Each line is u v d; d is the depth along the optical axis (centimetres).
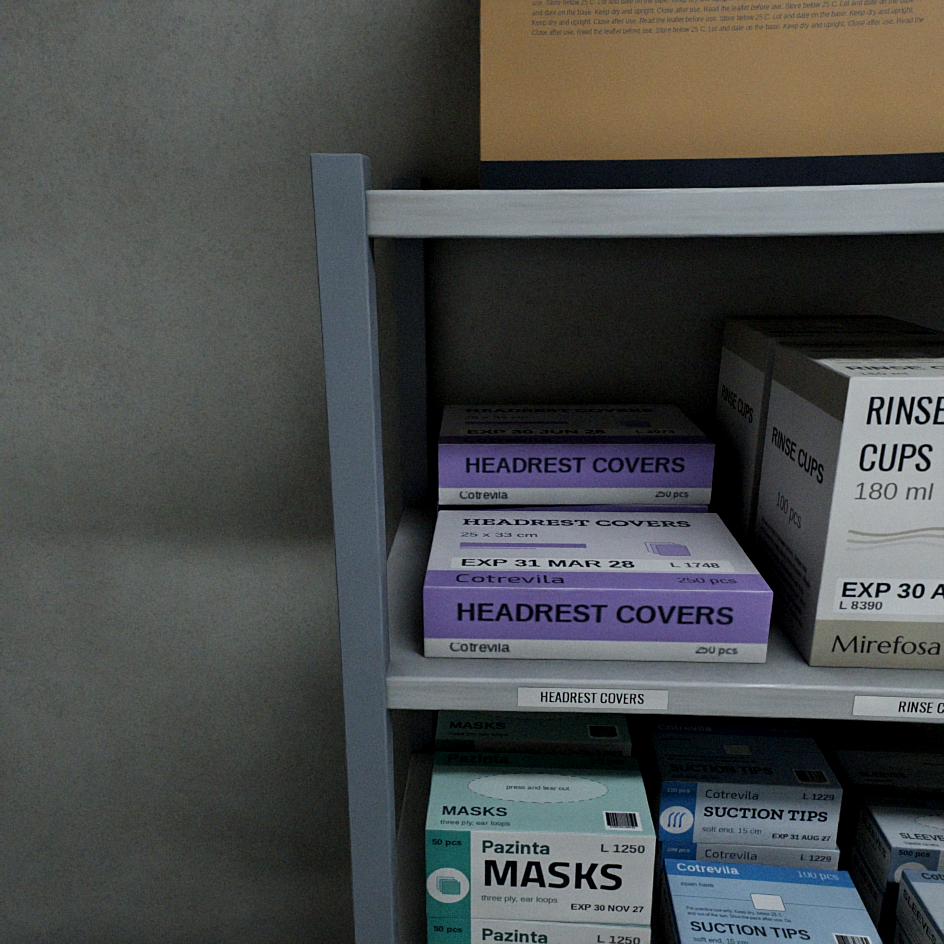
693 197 51.0
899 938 79.0
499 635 64.2
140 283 94.8
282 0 85.6
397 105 88.1
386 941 69.6
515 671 63.1
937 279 91.8
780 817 82.8
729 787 82.0
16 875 121.6
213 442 100.4
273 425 99.5
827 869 84.4
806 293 92.6
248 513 103.2
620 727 83.6
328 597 106.4
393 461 100.4
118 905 122.8
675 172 54.9
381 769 64.4
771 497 72.7
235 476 101.7
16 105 89.6
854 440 58.3
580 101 53.8
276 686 110.8
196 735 113.5
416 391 94.1
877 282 92.1
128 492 102.8
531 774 76.8
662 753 86.3
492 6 52.3
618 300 93.5
